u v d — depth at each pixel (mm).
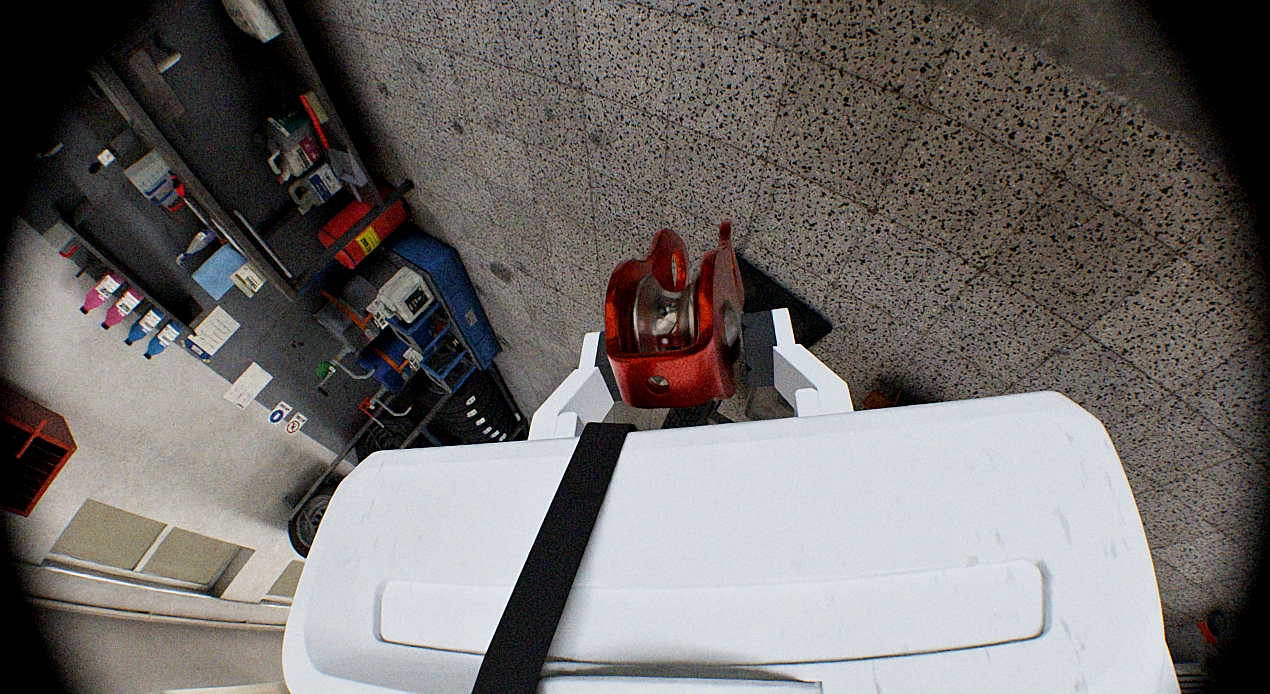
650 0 989
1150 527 1215
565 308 2595
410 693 79
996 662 68
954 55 732
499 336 3663
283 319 2764
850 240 1225
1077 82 627
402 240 2868
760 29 914
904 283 1221
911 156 945
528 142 1665
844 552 88
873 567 85
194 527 2766
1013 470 88
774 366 141
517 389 4626
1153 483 1101
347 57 1822
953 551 82
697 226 1534
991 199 900
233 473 2915
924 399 1509
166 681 2298
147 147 1530
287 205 2406
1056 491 82
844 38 831
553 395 143
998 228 937
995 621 74
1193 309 738
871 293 1320
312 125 2038
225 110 1828
